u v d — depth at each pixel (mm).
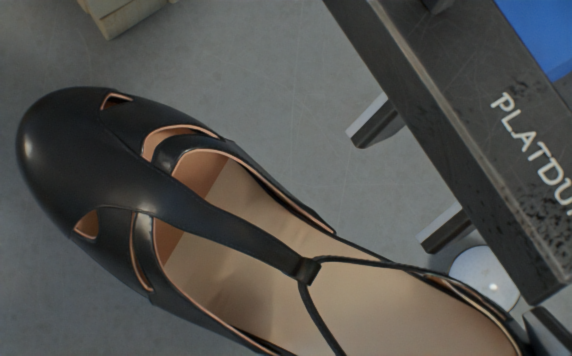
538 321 545
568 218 375
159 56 846
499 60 385
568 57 401
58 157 609
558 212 375
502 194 375
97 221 632
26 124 613
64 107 613
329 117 839
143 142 606
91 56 846
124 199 605
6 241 827
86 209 612
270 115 840
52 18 850
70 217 616
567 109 384
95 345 816
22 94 842
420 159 835
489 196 380
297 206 622
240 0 852
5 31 849
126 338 817
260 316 624
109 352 816
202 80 843
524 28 396
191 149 601
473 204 390
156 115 615
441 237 517
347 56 846
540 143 380
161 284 609
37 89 843
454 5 388
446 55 383
